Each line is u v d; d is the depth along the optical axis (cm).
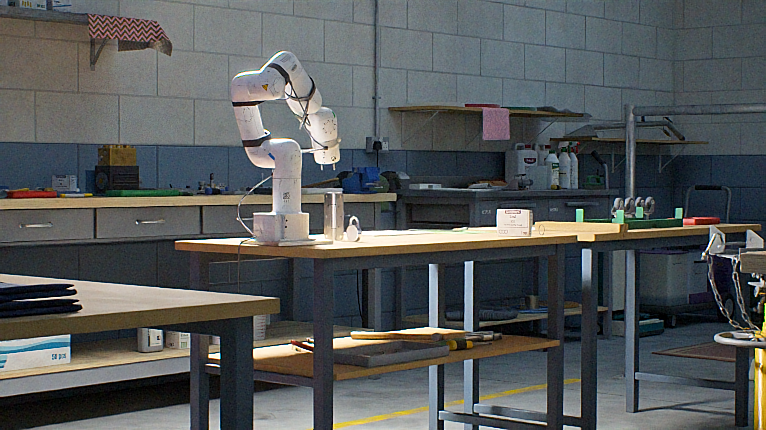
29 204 532.4
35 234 541.4
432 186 795.2
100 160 587.7
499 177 863.3
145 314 210.9
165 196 584.7
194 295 235.8
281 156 398.6
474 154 849.8
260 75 394.3
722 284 964.6
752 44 981.9
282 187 398.9
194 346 416.6
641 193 993.0
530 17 889.4
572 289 931.5
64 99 628.0
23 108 612.2
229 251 401.4
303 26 738.9
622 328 869.7
